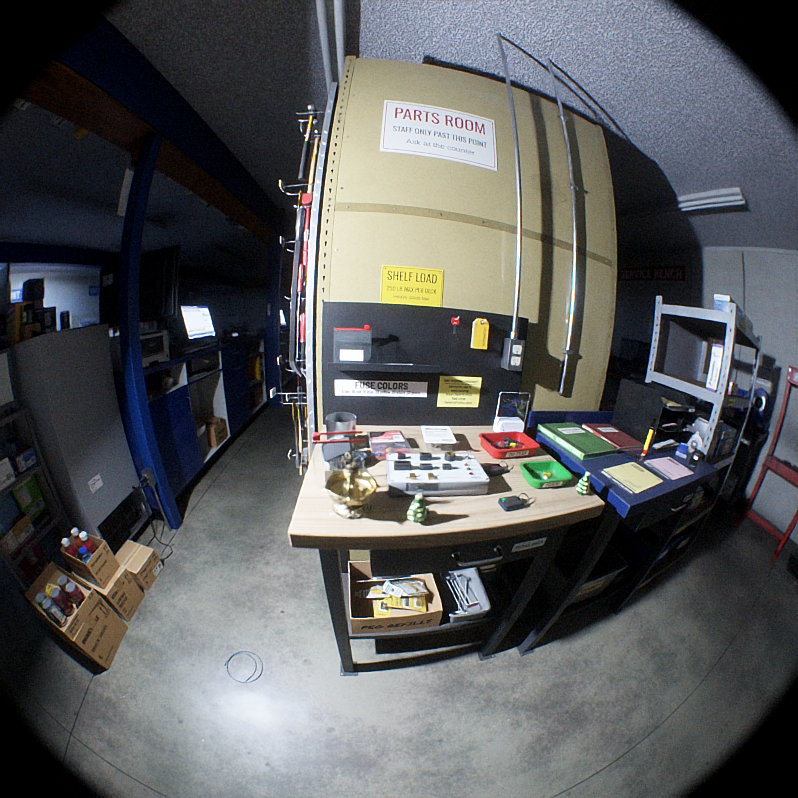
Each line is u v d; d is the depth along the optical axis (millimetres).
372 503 536
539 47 407
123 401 1103
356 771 341
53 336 569
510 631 930
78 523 760
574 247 815
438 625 808
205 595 968
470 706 601
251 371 3301
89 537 675
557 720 448
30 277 1628
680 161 676
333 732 490
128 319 942
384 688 697
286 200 2687
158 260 1068
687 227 1384
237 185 1735
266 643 820
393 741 473
